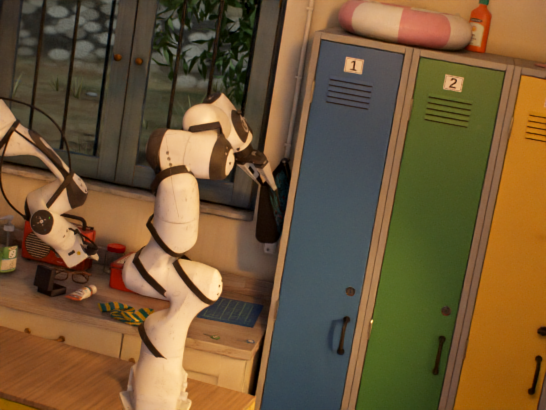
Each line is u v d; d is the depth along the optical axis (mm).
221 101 3171
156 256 2786
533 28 3459
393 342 3284
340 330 3308
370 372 3314
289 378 3365
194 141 2746
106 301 3476
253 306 3653
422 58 3121
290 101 3643
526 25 3461
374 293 3268
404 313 3262
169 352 2860
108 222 3835
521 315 3199
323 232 3264
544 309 3184
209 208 3741
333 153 3217
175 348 2866
